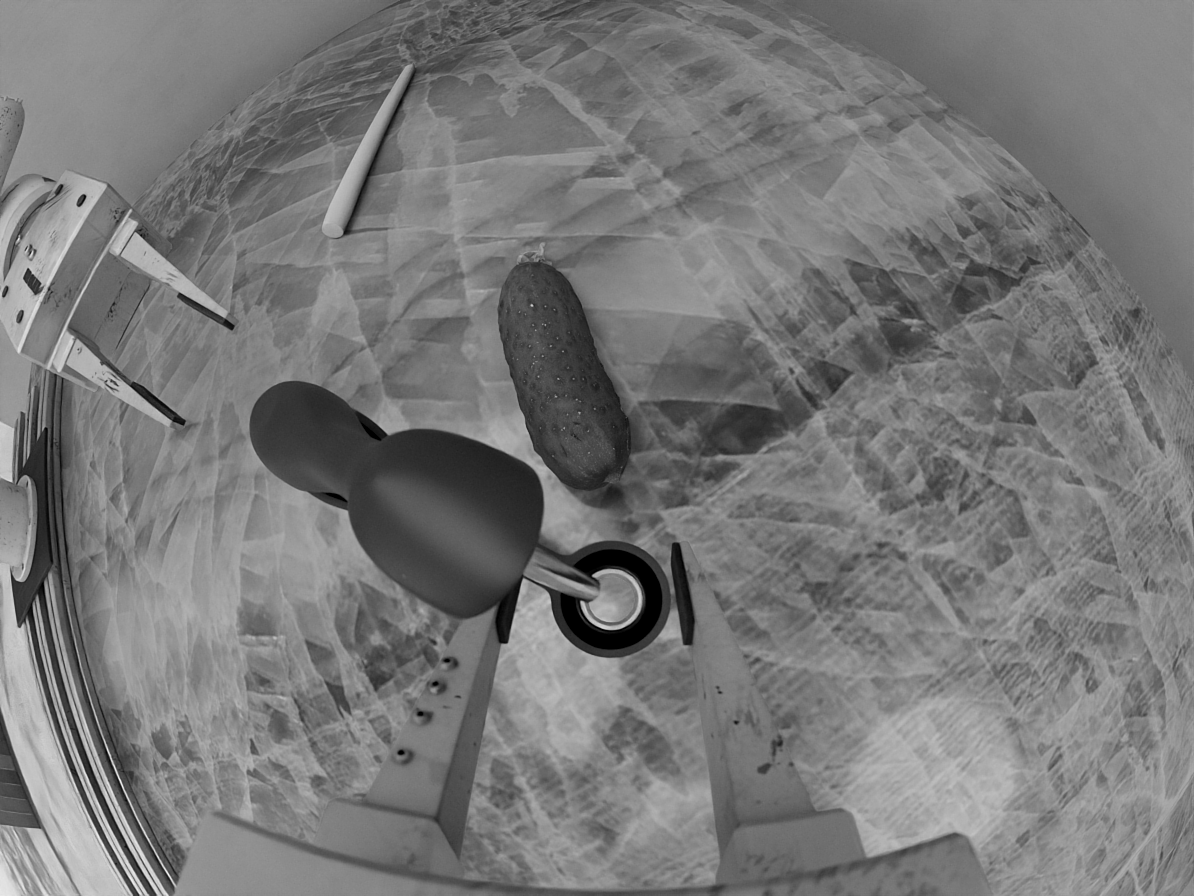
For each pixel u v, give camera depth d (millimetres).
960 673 232
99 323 150
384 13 534
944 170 332
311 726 263
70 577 322
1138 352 266
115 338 167
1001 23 326
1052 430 263
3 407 590
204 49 499
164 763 259
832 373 292
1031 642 228
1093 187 368
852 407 285
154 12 351
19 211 112
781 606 258
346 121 437
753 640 255
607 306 322
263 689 273
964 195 323
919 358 289
